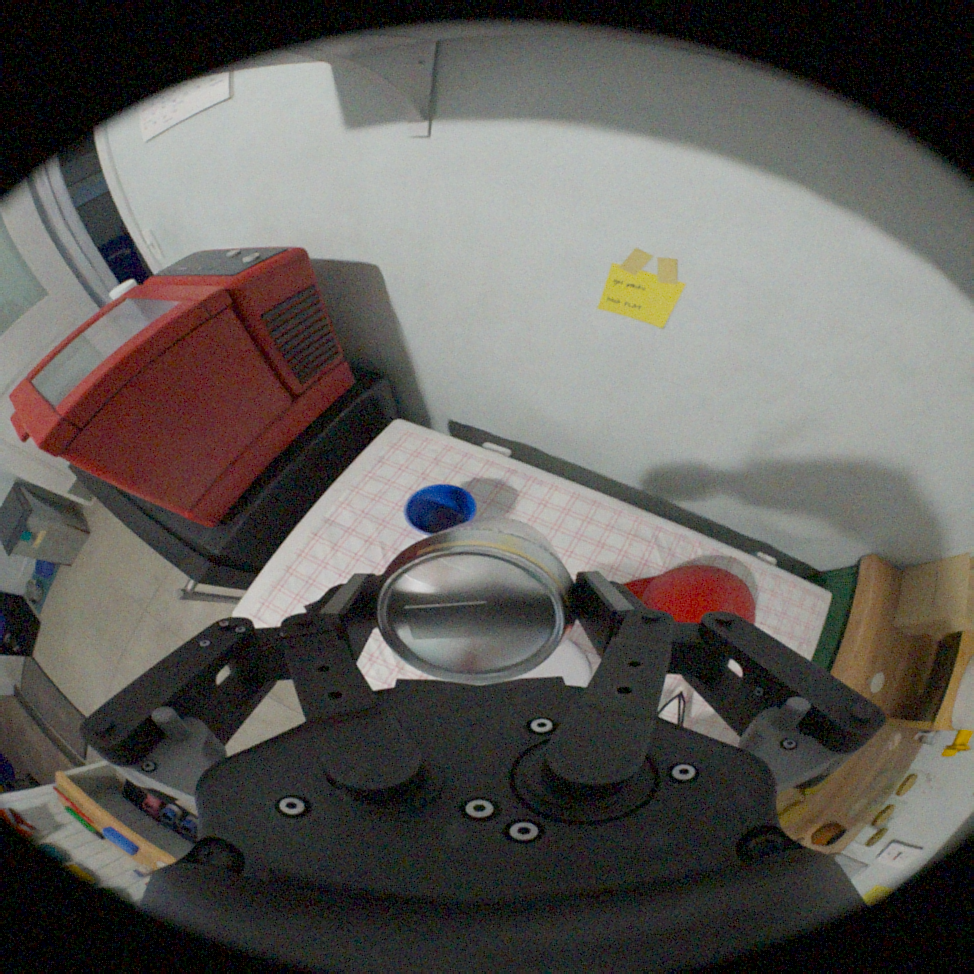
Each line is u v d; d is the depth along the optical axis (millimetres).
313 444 540
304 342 396
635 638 77
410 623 107
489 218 272
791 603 511
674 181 162
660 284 289
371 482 547
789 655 61
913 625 396
